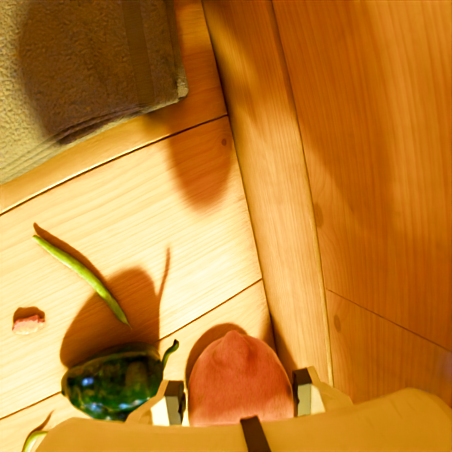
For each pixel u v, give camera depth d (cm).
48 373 22.6
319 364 23.6
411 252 11.5
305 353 25.9
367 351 16.5
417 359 12.2
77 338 23.6
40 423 22.4
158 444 9.5
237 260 29.6
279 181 22.4
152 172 25.3
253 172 26.6
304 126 17.3
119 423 10.8
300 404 13.2
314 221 19.6
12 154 15.0
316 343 23.3
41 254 21.8
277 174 22.4
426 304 11.1
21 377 21.5
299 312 25.1
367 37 10.7
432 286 10.6
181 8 24.8
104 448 9.3
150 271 26.0
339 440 8.2
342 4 11.3
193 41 25.7
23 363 21.6
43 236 21.8
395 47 9.5
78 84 15.7
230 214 28.9
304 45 14.8
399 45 9.3
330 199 16.8
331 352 21.1
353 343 17.9
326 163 16.2
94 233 23.7
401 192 11.4
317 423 9.3
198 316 28.5
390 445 7.3
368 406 9.3
